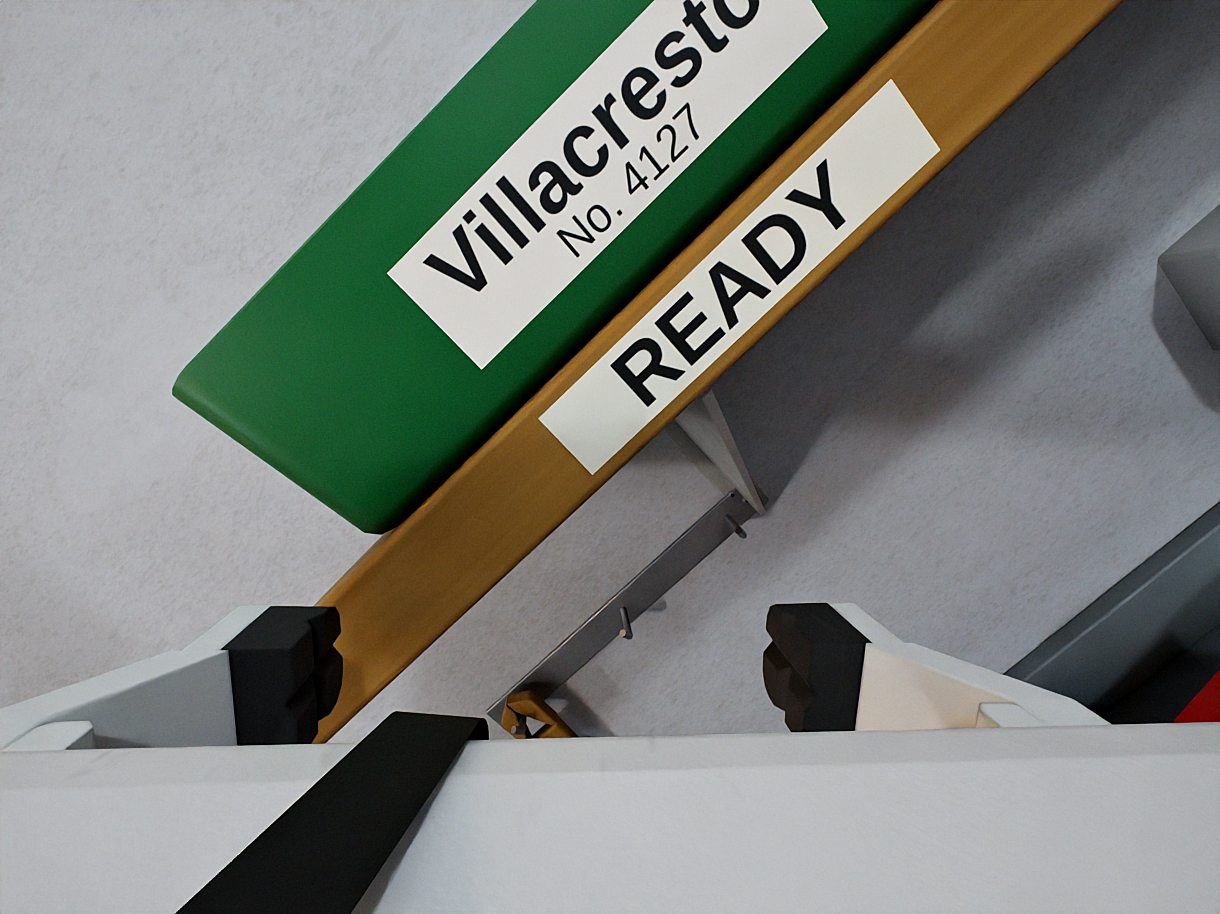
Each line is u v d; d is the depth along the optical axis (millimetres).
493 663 412
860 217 101
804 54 104
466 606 113
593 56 99
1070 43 97
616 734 430
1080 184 363
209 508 378
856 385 383
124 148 331
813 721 86
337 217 100
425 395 109
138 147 331
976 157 356
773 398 382
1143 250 374
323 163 338
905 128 98
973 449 397
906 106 97
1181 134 360
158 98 326
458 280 105
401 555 110
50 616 388
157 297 349
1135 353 389
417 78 331
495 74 98
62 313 348
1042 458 401
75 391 358
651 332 103
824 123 98
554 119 100
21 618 387
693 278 101
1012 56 97
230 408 105
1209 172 366
